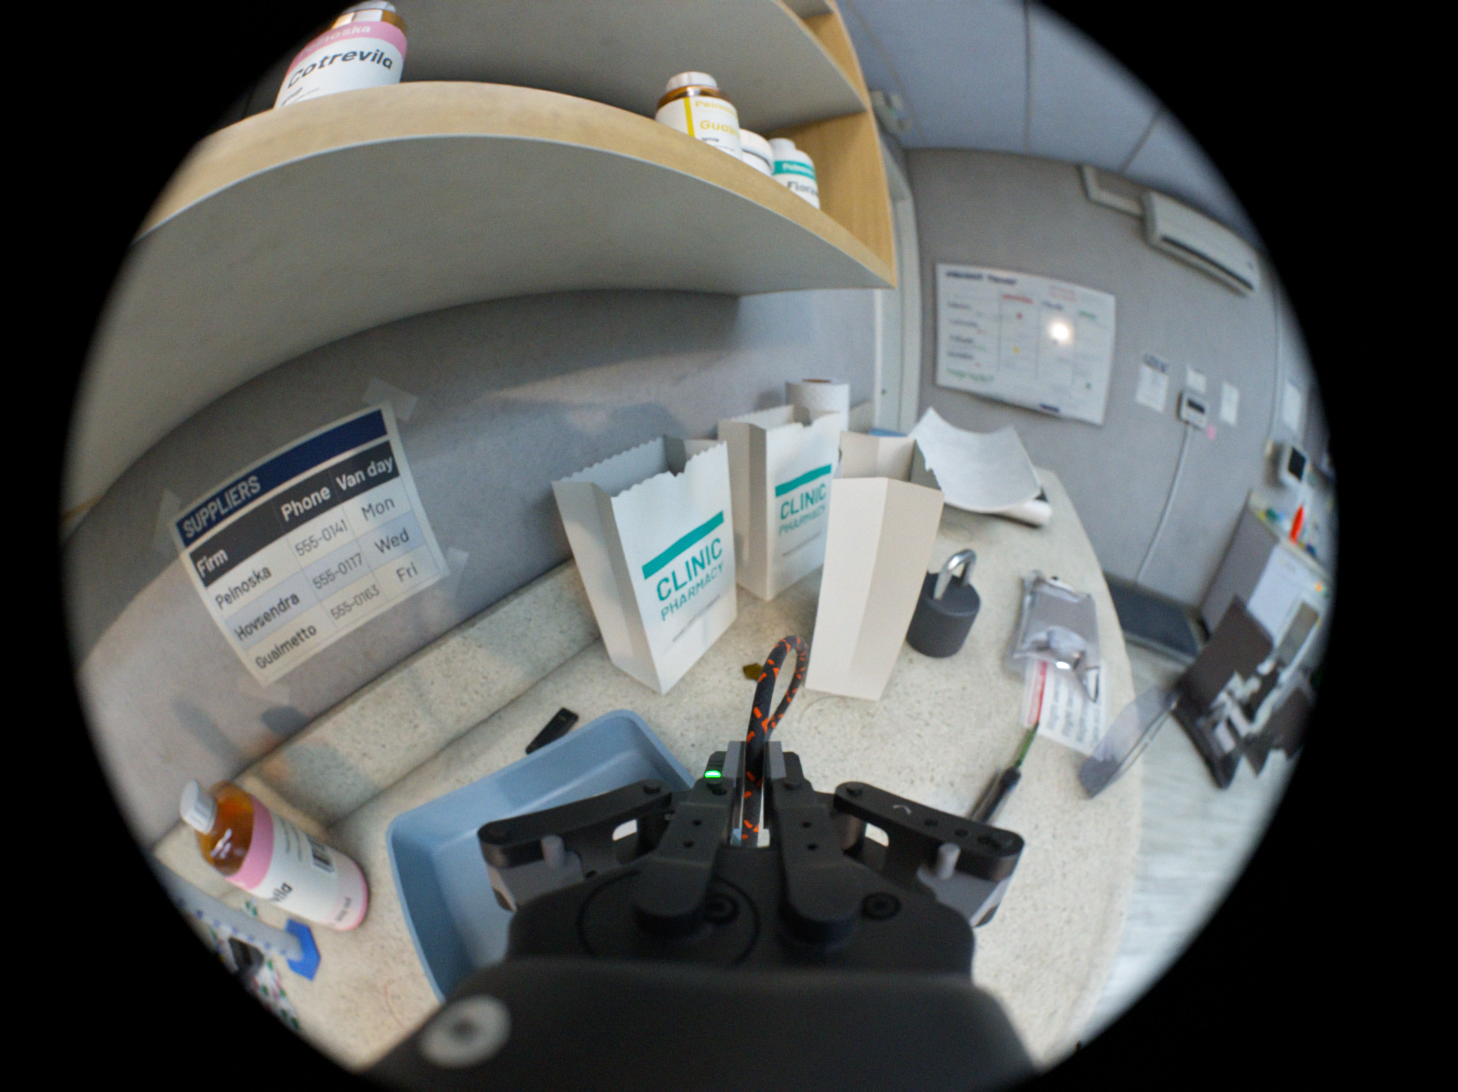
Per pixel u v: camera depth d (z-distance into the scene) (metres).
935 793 0.191
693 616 0.326
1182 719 0.436
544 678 0.337
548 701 0.311
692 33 0.084
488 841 0.054
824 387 0.441
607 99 0.170
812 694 0.297
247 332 0.051
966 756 0.209
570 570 0.332
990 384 1.513
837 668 0.282
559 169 0.066
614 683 0.330
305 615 0.160
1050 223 0.767
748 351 0.487
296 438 0.136
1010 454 0.537
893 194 1.099
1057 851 0.105
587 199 0.092
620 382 0.342
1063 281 0.904
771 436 0.321
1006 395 1.473
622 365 0.337
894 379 1.579
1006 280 1.146
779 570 0.408
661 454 0.333
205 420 0.069
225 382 0.067
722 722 0.284
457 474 0.246
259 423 0.109
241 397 0.091
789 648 0.174
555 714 0.289
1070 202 0.591
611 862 0.071
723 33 0.084
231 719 0.093
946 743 0.225
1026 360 1.296
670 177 0.084
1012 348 1.323
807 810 0.069
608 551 0.265
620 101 0.177
